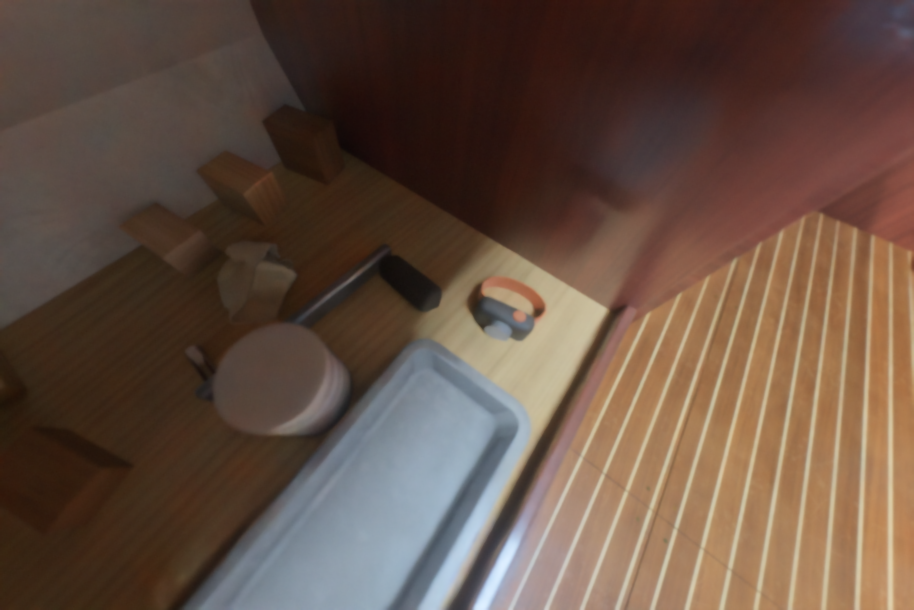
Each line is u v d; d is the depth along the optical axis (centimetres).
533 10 19.1
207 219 37.3
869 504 66.5
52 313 30.6
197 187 37.5
